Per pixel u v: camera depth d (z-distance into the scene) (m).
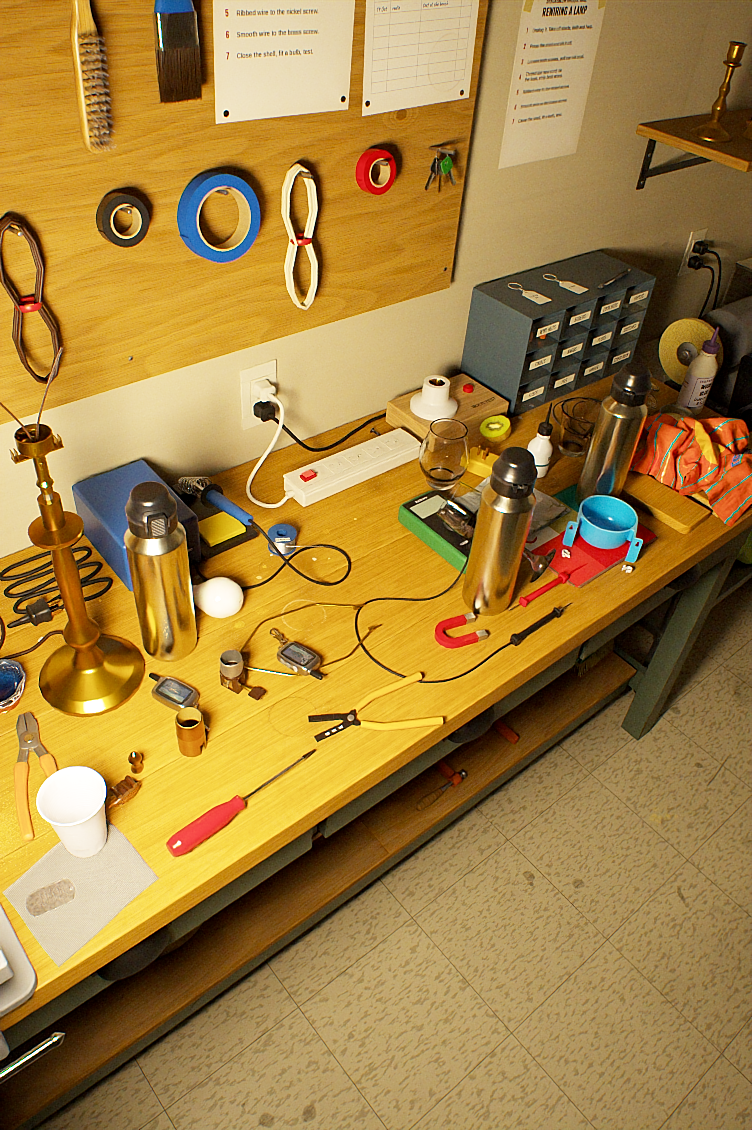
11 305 0.996
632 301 1.658
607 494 1.360
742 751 2.169
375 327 1.475
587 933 1.775
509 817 1.975
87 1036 1.354
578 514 1.316
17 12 0.819
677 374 1.802
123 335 1.122
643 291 1.704
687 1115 1.517
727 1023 1.649
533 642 1.176
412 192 1.309
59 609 1.140
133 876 0.875
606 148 1.603
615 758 2.124
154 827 0.921
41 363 1.066
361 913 1.773
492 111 1.358
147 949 0.918
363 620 1.183
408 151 1.256
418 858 1.879
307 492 1.338
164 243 1.082
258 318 1.256
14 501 1.192
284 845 0.958
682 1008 1.667
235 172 1.089
